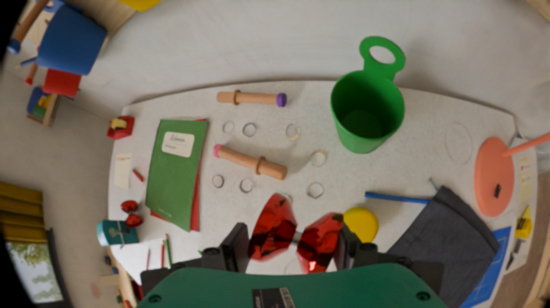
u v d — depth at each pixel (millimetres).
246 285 51
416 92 255
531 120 144
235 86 341
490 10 57
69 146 472
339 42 226
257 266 256
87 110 597
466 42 127
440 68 204
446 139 225
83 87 323
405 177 235
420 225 203
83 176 584
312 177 269
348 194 252
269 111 310
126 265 336
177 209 306
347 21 184
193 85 392
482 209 167
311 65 293
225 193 297
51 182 310
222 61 299
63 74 107
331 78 323
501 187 153
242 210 283
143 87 390
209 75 348
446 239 180
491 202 157
